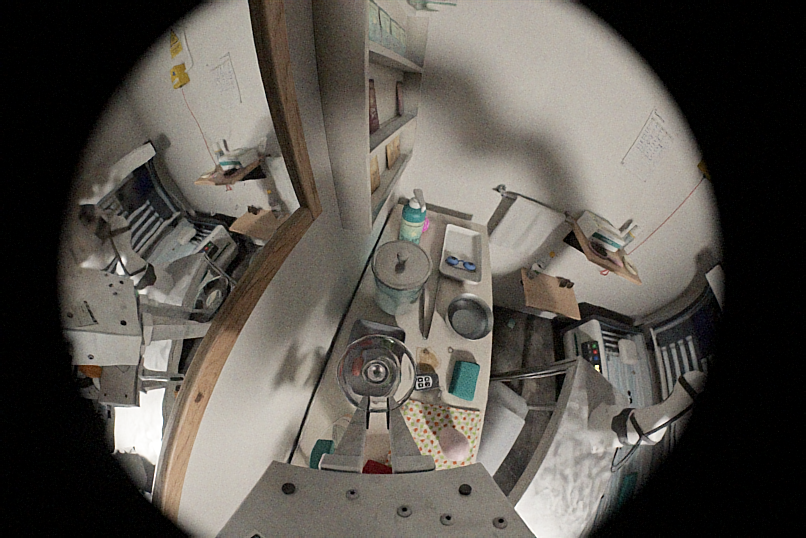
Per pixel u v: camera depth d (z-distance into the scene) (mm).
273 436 208
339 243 336
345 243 365
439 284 530
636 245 506
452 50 304
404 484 55
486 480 50
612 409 266
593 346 746
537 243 708
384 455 283
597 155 365
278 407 223
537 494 211
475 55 297
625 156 299
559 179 508
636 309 810
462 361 394
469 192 710
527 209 604
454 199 761
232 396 132
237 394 140
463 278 543
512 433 712
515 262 946
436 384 367
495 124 457
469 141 538
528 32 182
